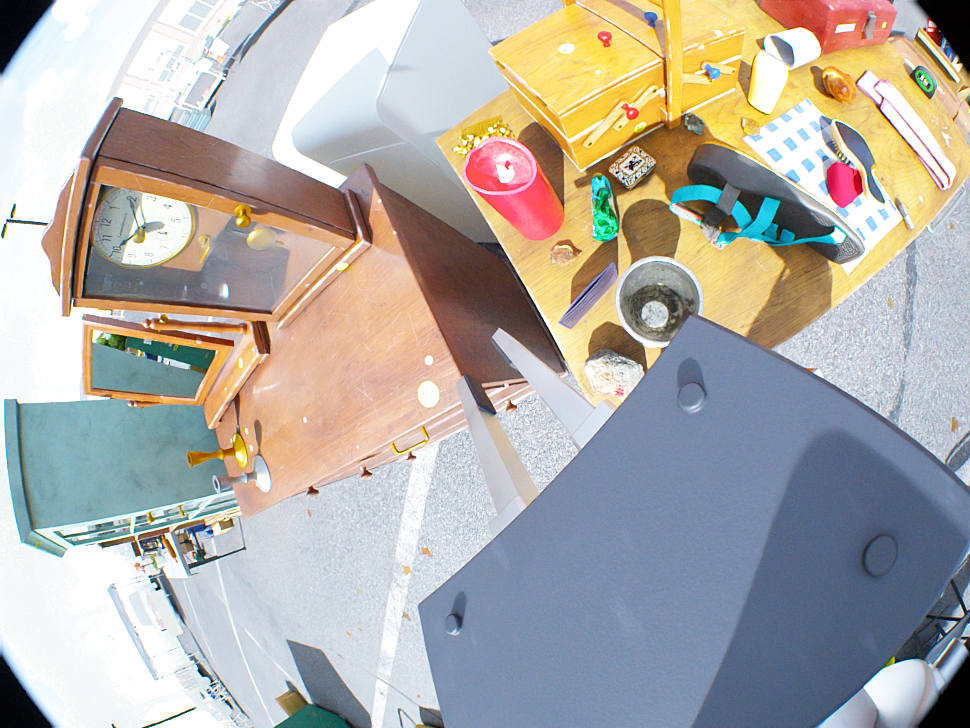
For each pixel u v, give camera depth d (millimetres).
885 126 192
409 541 1540
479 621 72
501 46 353
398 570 1580
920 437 547
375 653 1722
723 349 61
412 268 484
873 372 698
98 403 545
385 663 1690
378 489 1613
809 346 836
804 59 231
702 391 59
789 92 289
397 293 491
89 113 7829
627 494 63
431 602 89
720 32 223
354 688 1896
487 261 971
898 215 221
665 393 68
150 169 200
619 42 285
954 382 431
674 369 69
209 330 557
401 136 565
